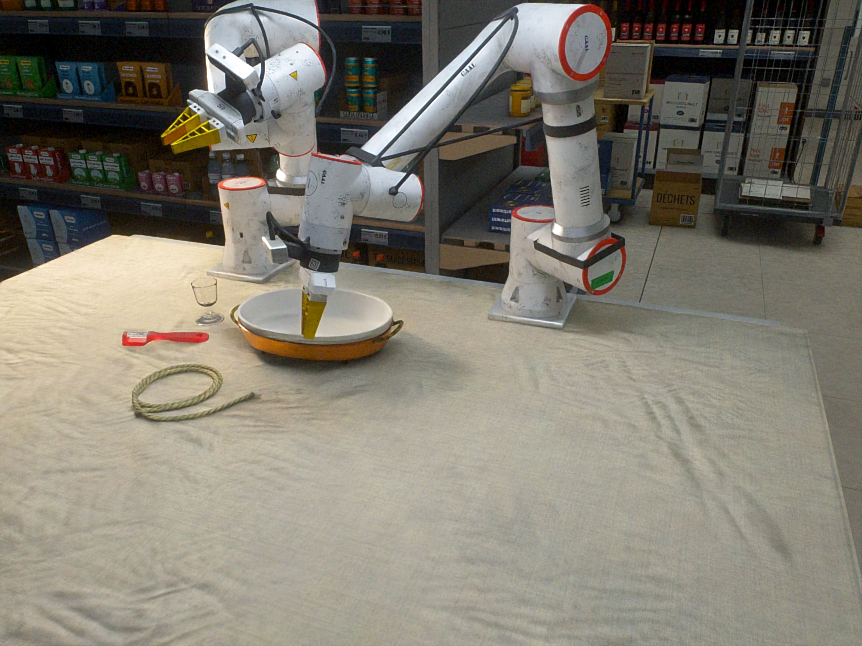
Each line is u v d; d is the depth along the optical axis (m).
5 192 3.624
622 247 1.390
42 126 4.066
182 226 3.717
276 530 0.967
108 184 3.428
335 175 1.057
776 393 1.276
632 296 3.729
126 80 3.201
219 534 0.961
